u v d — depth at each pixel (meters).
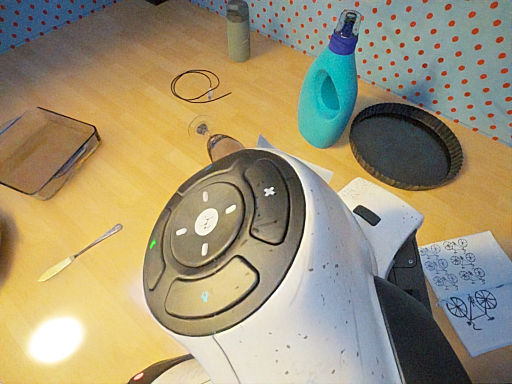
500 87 0.595
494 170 0.628
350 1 0.668
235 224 0.077
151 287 0.084
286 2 0.778
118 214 0.553
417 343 0.084
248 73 0.803
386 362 0.079
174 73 0.798
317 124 0.585
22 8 0.814
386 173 0.617
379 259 0.179
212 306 0.068
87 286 0.478
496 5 0.510
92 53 0.844
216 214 0.085
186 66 0.816
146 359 0.422
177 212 0.096
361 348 0.073
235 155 0.099
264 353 0.066
